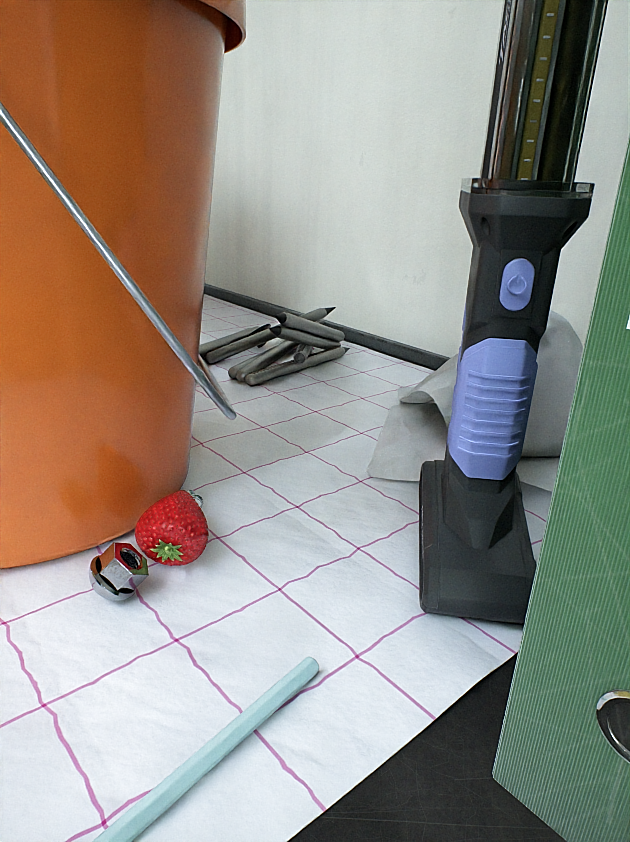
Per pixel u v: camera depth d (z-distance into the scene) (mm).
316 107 700
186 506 289
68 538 293
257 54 757
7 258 225
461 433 275
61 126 216
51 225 228
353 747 209
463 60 547
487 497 280
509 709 188
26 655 242
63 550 294
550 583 167
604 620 156
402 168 625
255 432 453
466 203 244
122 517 310
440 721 222
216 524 336
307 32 685
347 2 632
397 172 631
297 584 289
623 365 139
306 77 701
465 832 185
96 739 208
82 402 267
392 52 603
